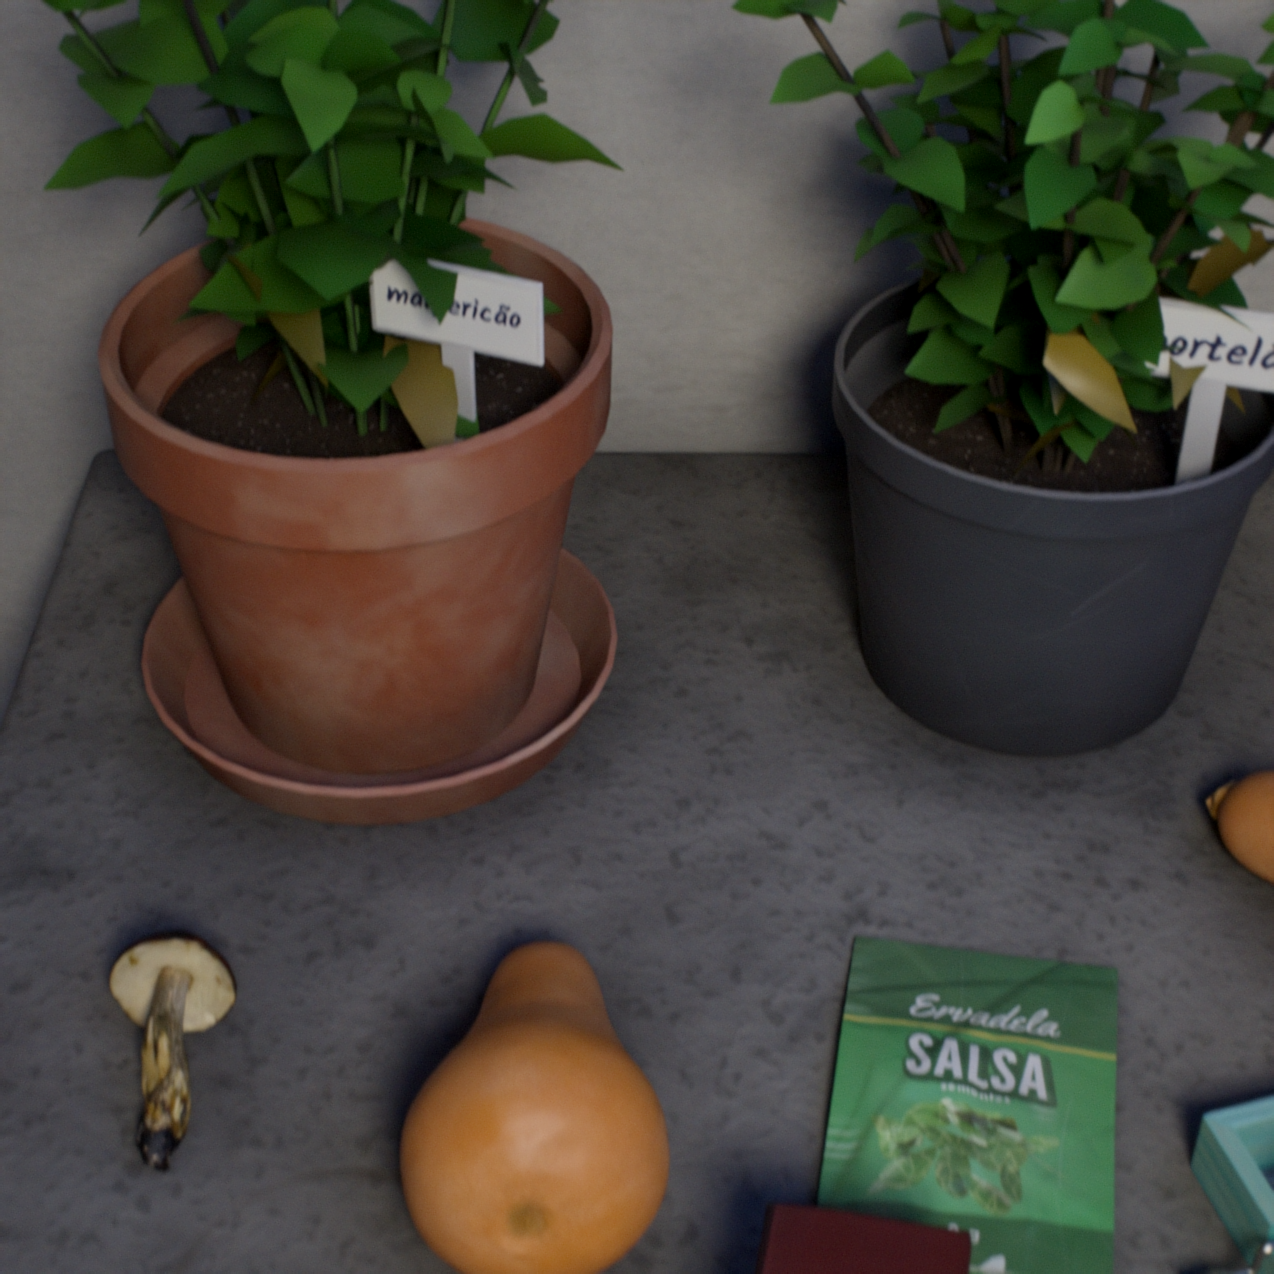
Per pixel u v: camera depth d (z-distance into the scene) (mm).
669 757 738
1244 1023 646
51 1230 587
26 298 848
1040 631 695
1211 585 713
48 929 674
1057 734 728
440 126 605
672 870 696
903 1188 590
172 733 746
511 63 641
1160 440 730
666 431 884
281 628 674
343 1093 625
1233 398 693
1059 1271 569
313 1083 628
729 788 726
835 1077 622
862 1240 524
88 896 686
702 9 776
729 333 856
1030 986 654
